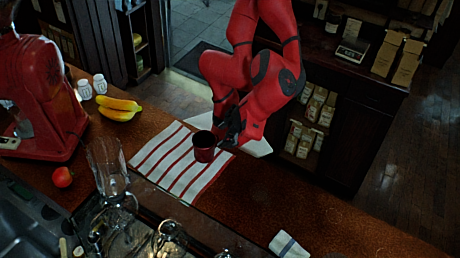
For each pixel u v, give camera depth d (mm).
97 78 1364
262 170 1192
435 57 3630
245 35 1239
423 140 2872
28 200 1261
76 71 1509
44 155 1125
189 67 3354
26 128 1198
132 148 1221
